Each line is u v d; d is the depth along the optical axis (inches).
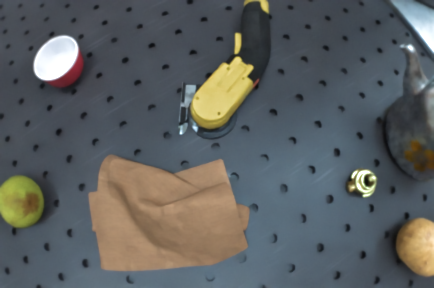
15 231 16.63
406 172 16.08
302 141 17.42
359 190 15.84
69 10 20.14
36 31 19.78
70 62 18.56
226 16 19.58
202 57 18.79
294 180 16.88
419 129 13.59
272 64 18.64
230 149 17.34
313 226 16.24
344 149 17.28
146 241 15.70
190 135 17.56
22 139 17.64
